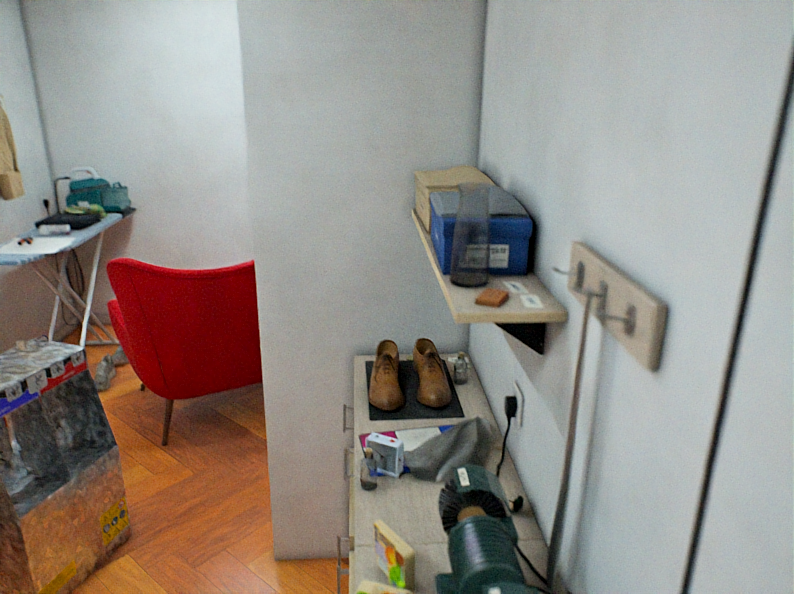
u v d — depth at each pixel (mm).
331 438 2314
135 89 4193
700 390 726
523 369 1491
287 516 2416
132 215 4469
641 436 877
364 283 2122
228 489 2893
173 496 2843
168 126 4284
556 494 1256
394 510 1419
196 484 2926
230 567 2444
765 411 612
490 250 1351
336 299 2134
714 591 705
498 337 1749
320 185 2002
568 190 1162
